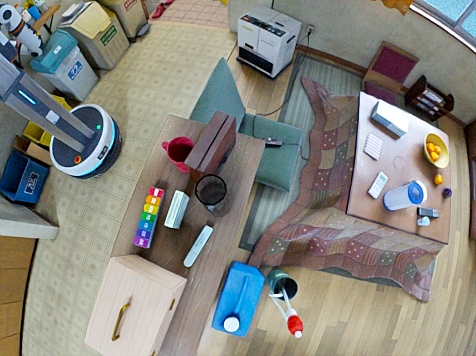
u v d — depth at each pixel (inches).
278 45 50.76
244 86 63.35
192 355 20.25
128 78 64.67
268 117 60.42
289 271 49.36
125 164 56.25
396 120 41.53
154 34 70.95
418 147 42.53
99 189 54.21
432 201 38.92
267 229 51.31
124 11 55.93
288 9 54.55
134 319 16.28
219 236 24.24
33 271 46.59
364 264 48.75
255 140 27.46
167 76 64.54
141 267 19.70
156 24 72.87
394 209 37.10
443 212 38.19
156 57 67.16
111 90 63.40
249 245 50.93
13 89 22.27
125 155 56.97
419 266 45.33
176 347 20.48
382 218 37.99
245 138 27.52
